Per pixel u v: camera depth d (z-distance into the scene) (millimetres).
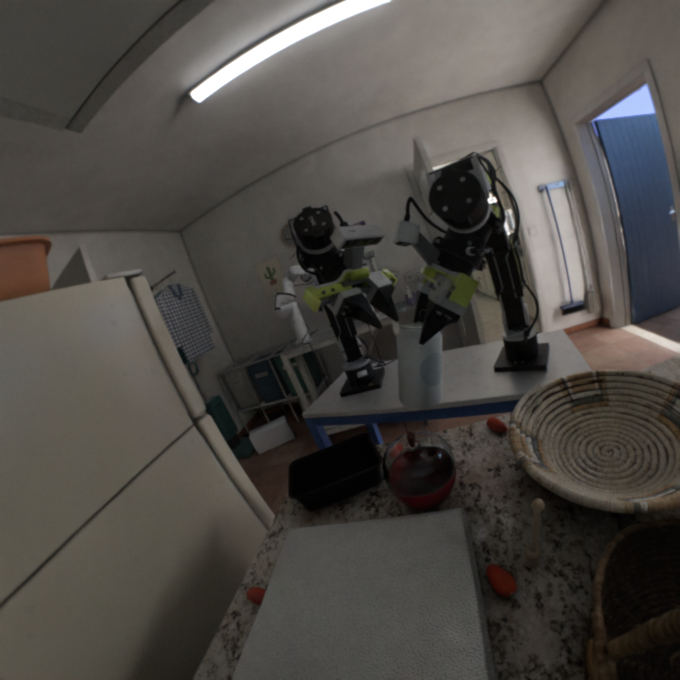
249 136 1678
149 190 1736
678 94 651
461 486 378
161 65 752
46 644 165
